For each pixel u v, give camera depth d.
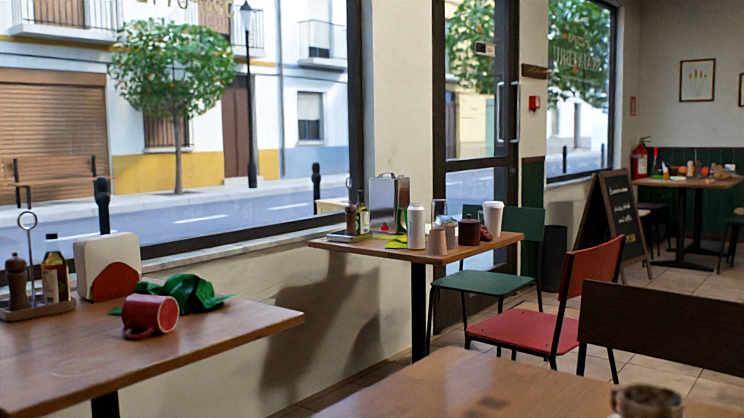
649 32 6.687
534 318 2.418
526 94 4.467
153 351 1.263
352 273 3.008
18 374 1.143
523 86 4.419
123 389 2.073
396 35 3.177
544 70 4.650
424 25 3.375
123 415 2.077
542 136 4.740
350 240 2.488
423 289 2.615
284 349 2.670
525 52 4.414
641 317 1.502
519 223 3.146
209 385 2.360
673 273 5.066
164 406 2.205
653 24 6.653
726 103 6.298
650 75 6.728
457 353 1.226
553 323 2.350
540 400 1.002
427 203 3.503
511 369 1.137
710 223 6.498
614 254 2.209
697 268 5.144
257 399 2.561
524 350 2.126
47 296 1.549
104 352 1.259
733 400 2.664
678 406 0.809
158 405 2.185
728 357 1.360
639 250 4.799
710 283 4.709
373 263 3.137
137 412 2.119
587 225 4.809
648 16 6.676
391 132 3.192
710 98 6.381
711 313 1.394
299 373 2.753
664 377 2.938
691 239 6.611
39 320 1.487
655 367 3.065
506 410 0.969
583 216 4.710
